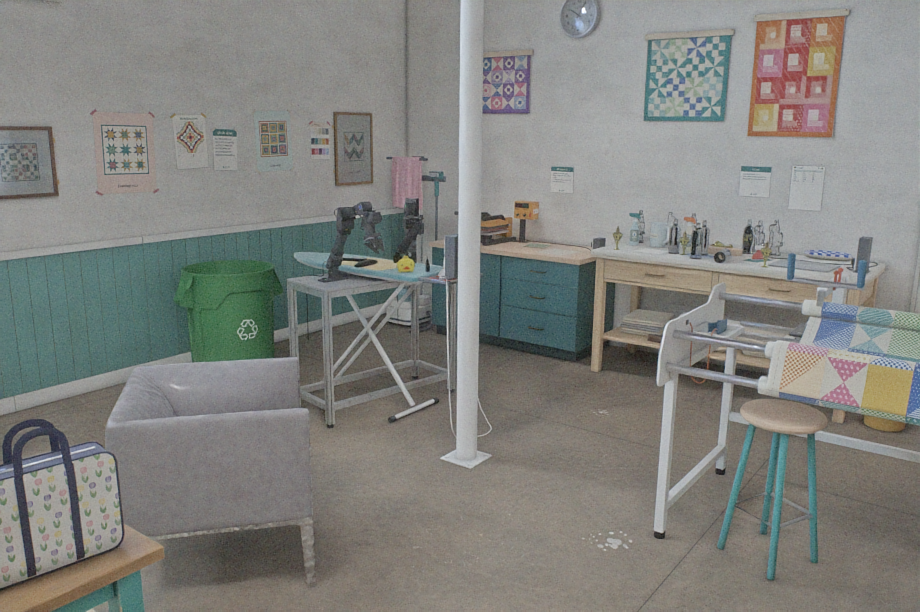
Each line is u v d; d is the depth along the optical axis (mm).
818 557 3143
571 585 2940
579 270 5623
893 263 4959
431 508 3536
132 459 2609
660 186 5821
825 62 4979
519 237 6429
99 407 4762
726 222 5568
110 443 2582
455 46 6716
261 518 2780
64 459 1628
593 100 6025
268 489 2761
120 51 4888
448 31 6732
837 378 2682
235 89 5629
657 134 5763
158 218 5279
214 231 5646
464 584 2941
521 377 5444
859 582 2965
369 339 4958
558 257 5676
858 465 4030
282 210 6152
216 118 5536
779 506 2946
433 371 5211
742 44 5283
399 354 5975
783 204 5308
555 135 6281
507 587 2924
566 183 6293
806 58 5043
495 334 6172
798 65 5080
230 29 5520
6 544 1566
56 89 4603
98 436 4311
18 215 4532
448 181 7022
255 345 5189
